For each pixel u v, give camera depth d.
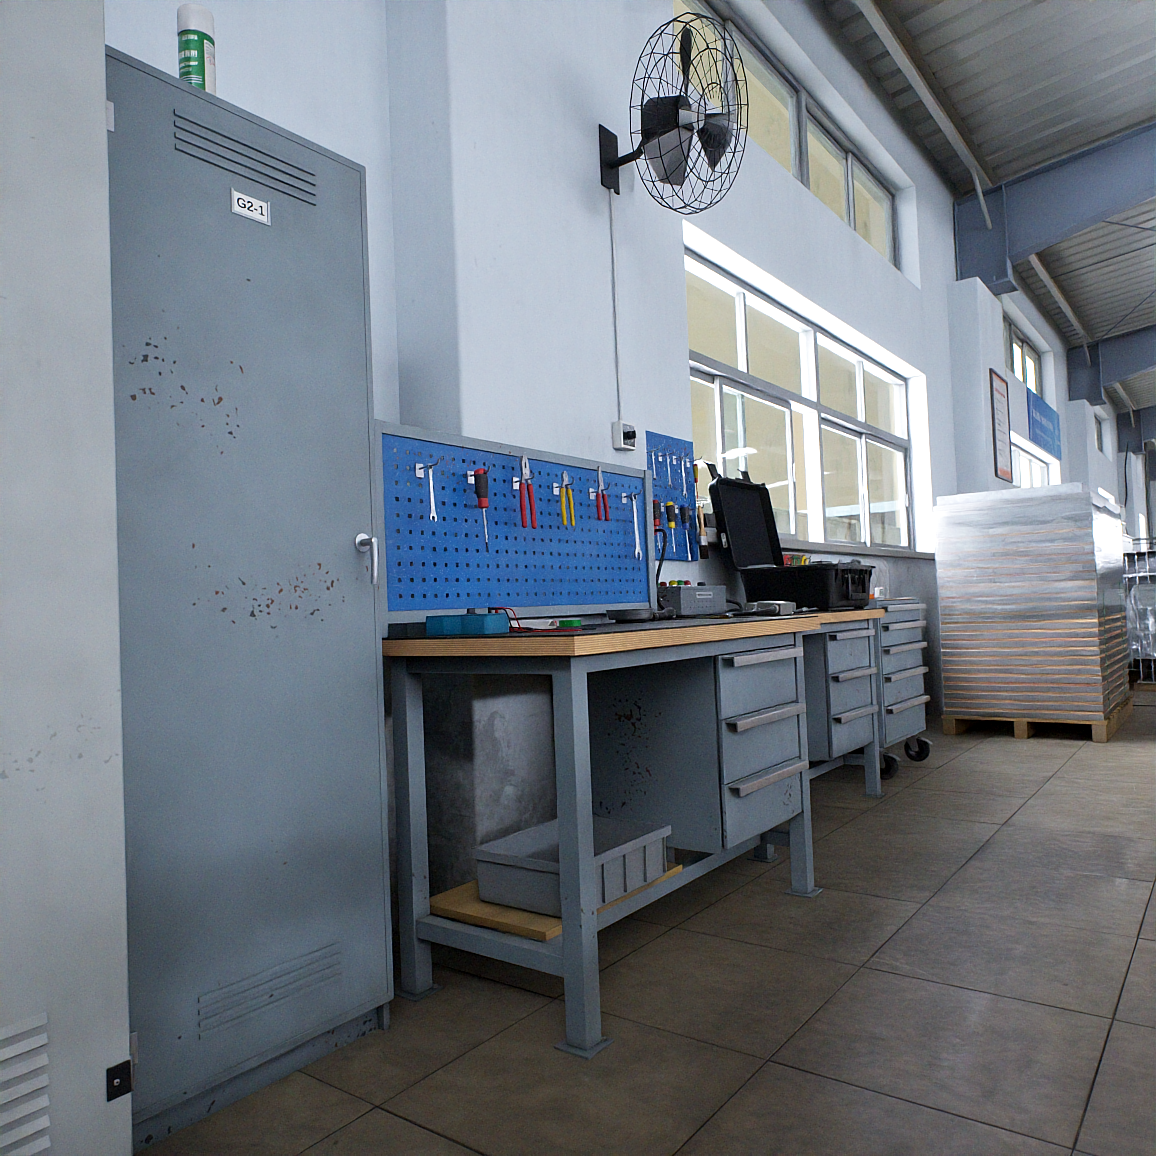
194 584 1.525
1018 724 5.141
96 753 1.219
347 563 1.788
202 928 1.506
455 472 2.246
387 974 1.814
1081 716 4.959
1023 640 5.138
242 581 1.599
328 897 1.711
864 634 3.665
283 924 1.630
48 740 1.172
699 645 2.135
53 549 1.189
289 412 1.696
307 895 1.674
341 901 1.735
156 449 1.484
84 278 1.239
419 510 2.141
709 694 2.226
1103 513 5.355
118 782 1.241
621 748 2.385
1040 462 11.233
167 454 1.499
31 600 1.164
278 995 1.615
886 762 4.133
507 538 2.393
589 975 1.717
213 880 1.526
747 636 2.242
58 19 1.228
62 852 1.179
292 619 1.678
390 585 2.057
